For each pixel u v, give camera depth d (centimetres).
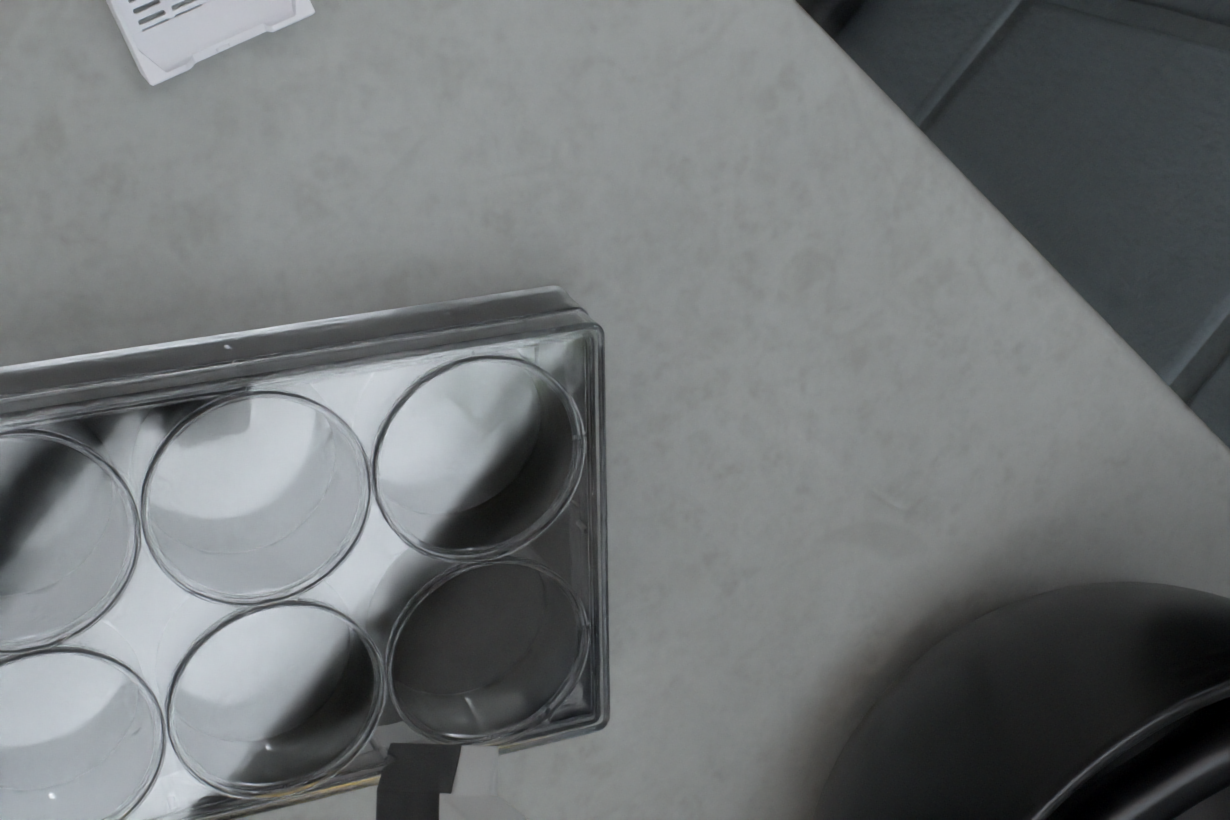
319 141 31.0
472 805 22.8
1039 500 40.2
